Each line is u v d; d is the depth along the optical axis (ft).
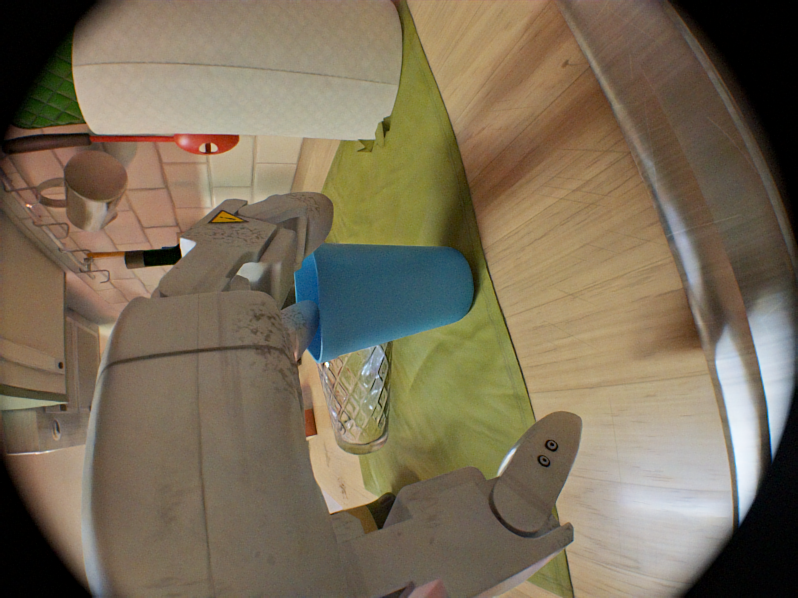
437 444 0.936
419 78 0.829
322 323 0.566
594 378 0.501
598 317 0.487
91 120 0.733
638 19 0.363
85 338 3.783
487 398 0.727
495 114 0.624
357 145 1.232
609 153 0.442
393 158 0.996
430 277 0.658
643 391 0.434
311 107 0.889
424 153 0.848
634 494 0.449
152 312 0.209
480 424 0.757
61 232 2.166
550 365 0.574
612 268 0.460
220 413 0.174
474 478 0.290
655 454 0.421
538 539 0.243
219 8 0.692
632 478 0.451
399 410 1.138
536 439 0.332
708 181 0.334
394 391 1.158
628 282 0.441
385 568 0.210
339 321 0.579
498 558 0.227
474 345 0.748
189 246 0.306
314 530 0.167
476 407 0.764
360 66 0.855
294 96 0.849
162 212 2.280
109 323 4.357
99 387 0.171
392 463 1.241
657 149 0.374
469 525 0.244
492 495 0.269
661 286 0.403
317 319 0.600
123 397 0.165
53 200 1.596
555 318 0.557
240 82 0.780
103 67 0.645
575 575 0.545
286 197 0.435
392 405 1.185
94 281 3.015
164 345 0.193
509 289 0.643
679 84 0.341
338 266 0.574
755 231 0.298
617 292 0.457
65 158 1.576
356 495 1.727
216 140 1.456
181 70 0.715
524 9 0.525
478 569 0.219
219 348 0.201
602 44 0.410
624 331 0.453
